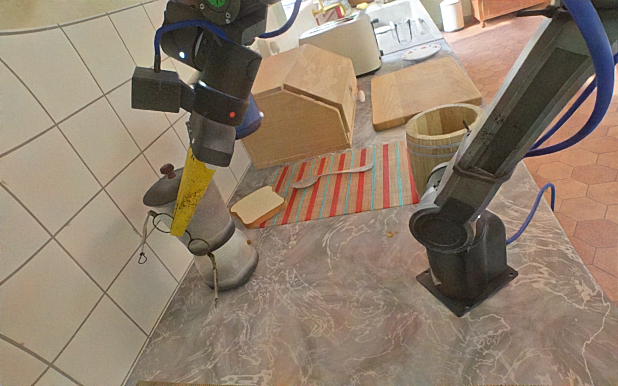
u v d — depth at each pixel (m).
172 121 0.682
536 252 0.426
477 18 4.143
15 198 0.391
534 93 0.240
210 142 0.364
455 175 0.309
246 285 0.562
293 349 0.436
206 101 0.372
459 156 0.313
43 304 0.399
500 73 2.907
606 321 0.338
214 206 0.509
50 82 0.454
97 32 0.541
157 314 0.562
